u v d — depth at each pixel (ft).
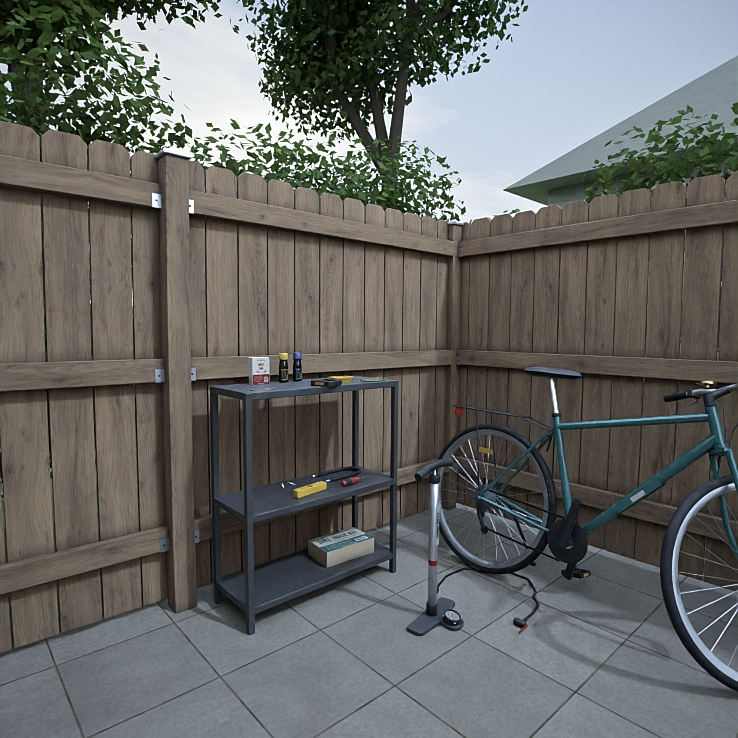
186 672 5.289
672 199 7.208
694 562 7.178
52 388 5.473
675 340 7.266
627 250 7.716
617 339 7.891
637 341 7.666
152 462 6.375
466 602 6.761
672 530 5.209
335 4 21.726
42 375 5.395
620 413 7.902
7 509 5.349
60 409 5.642
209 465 6.903
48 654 5.518
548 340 8.775
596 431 8.206
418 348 9.590
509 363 9.238
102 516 6.004
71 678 5.141
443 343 10.072
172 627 6.105
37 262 5.411
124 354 6.074
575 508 6.412
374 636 5.984
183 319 6.259
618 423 6.363
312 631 6.074
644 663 5.464
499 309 9.501
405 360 9.182
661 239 7.345
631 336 7.729
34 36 15.150
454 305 10.036
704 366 6.887
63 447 5.683
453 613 6.249
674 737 4.420
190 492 6.446
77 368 5.622
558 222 8.539
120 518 6.145
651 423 6.082
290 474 7.802
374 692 5.032
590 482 8.313
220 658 5.534
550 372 7.076
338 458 8.426
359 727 4.570
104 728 4.488
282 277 7.503
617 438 7.952
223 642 5.827
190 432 6.403
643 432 7.652
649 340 7.535
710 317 6.917
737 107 9.027
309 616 6.399
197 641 5.835
